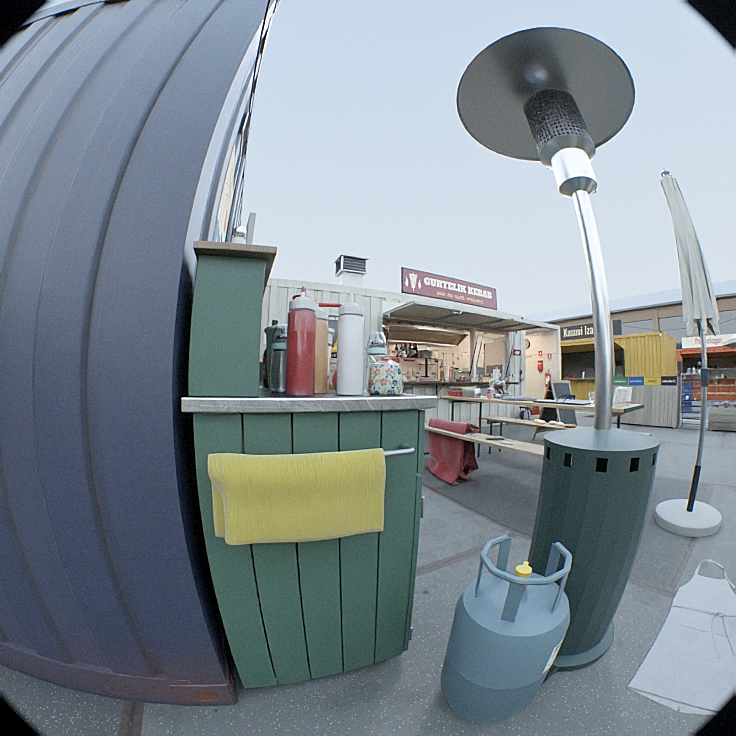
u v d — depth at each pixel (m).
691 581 0.650
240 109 0.838
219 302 0.573
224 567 0.545
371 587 0.683
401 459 0.722
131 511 0.455
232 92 0.570
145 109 0.444
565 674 0.519
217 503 0.526
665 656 0.378
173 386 0.516
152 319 0.489
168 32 0.419
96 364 0.456
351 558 0.664
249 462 0.513
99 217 0.431
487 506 2.058
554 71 0.643
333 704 0.536
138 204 0.465
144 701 0.366
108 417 0.449
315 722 0.462
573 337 10.406
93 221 0.426
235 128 0.862
